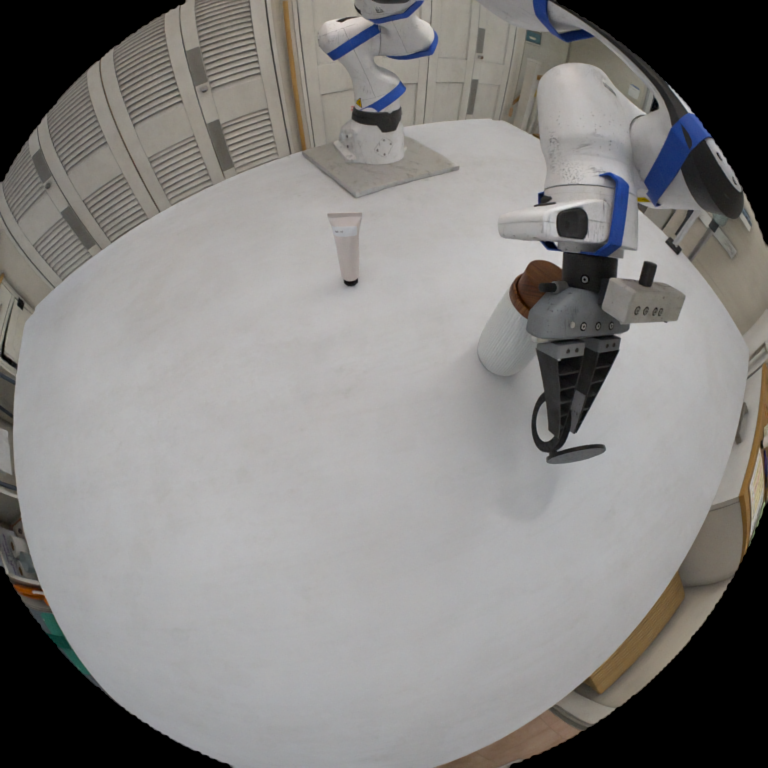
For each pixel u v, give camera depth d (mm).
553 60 1903
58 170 671
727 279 678
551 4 60
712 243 686
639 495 328
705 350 437
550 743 395
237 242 559
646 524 307
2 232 572
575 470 355
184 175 1189
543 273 284
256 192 646
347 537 332
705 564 342
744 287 580
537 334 228
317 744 189
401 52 415
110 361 445
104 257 589
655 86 64
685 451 347
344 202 606
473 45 1135
